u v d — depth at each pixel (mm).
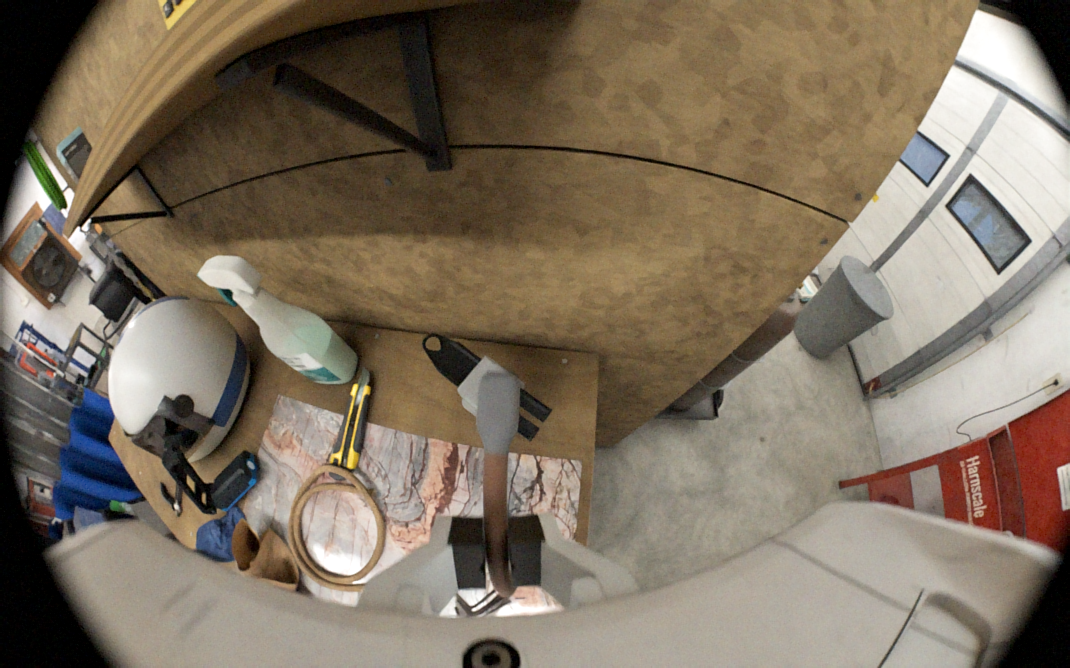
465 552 61
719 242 257
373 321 473
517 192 241
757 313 340
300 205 253
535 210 257
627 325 400
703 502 1081
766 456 1181
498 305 392
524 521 75
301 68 128
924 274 894
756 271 279
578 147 200
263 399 381
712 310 349
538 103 172
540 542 65
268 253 327
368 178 229
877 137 120
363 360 441
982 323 488
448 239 296
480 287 363
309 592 229
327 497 315
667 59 133
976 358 537
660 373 523
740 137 167
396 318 454
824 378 1420
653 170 208
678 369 503
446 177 231
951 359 706
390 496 331
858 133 126
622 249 285
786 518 998
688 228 250
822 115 129
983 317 491
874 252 1302
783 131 152
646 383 569
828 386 1389
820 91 115
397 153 209
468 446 380
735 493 1093
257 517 270
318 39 59
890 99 91
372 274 358
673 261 289
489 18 121
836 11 65
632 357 479
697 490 1113
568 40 132
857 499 983
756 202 210
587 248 290
